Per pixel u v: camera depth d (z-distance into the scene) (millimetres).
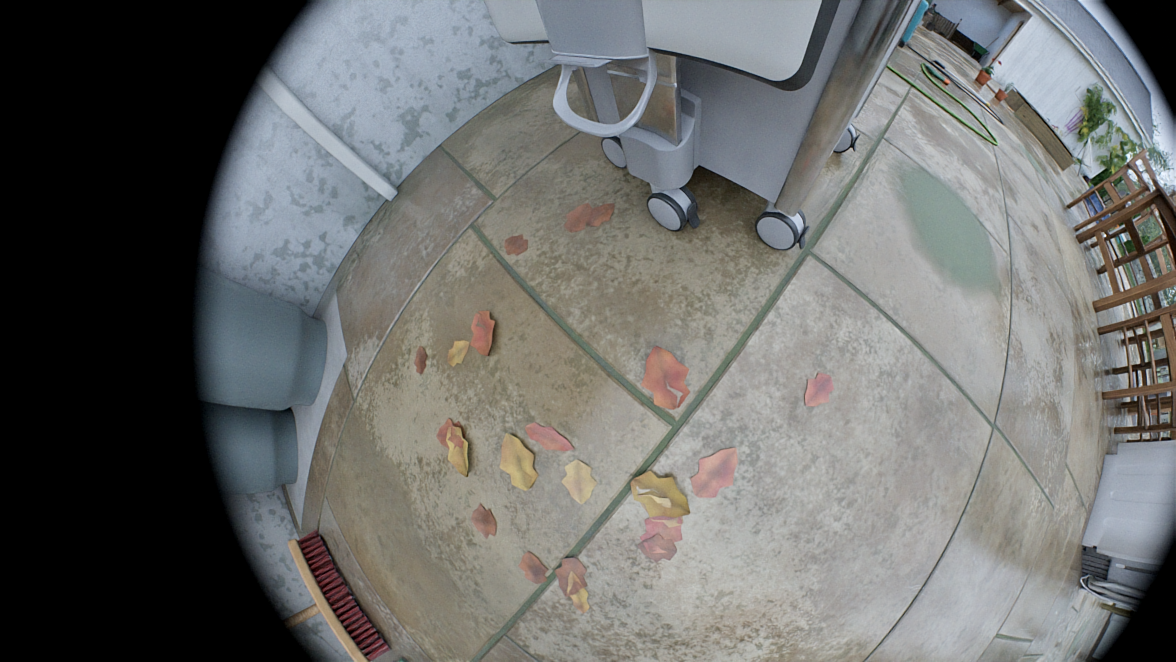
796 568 263
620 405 313
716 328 348
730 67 106
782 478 299
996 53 2428
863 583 253
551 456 287
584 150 432
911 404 334
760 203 412
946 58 1494
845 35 102
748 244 387
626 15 87
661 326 344
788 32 74
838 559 267
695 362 334
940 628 208
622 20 89
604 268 362
